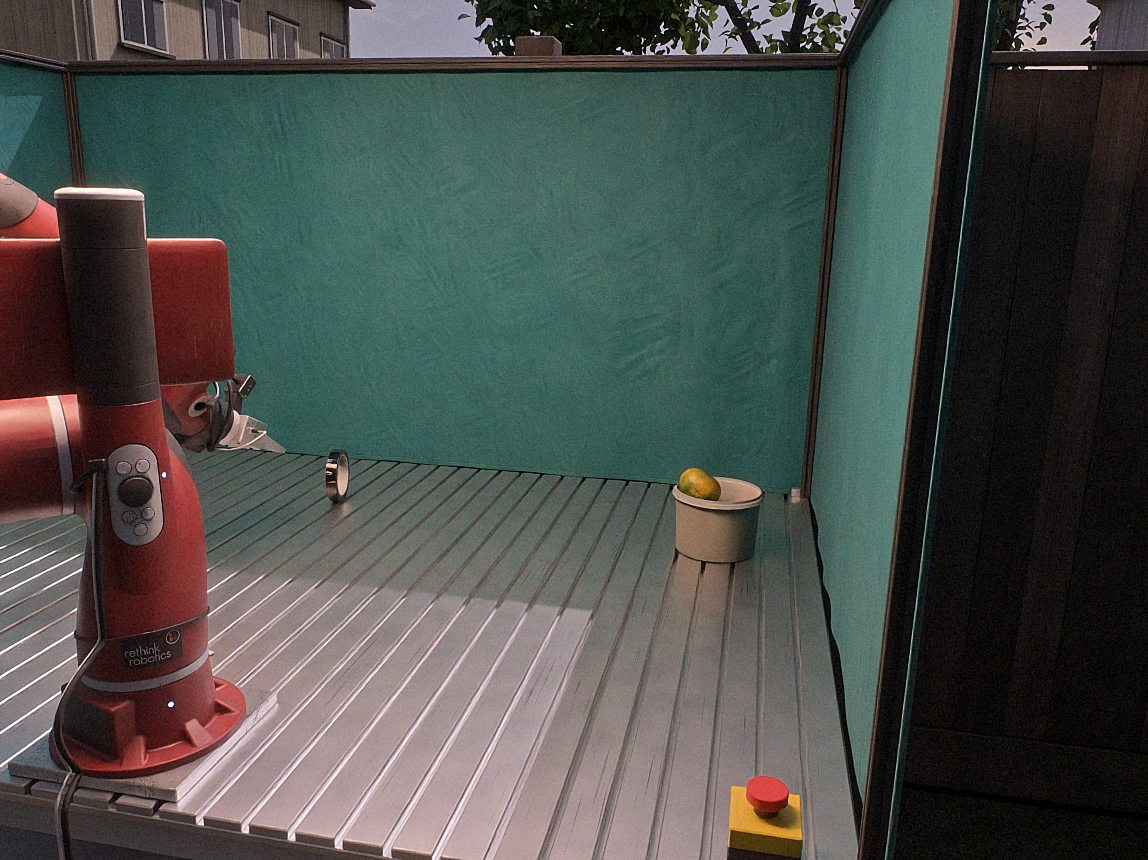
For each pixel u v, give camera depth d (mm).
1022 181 1876
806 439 1997
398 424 2221
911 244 906
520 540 1730
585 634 1381
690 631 1398
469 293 2108
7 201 1182
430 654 1284
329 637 1337
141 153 2195
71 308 923
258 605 1432
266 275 2202
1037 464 1993
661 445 2093
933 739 2178
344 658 1271
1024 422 1979
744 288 1975
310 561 1606
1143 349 1899
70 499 992
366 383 2209
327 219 2131
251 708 1108
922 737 2182
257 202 2163
